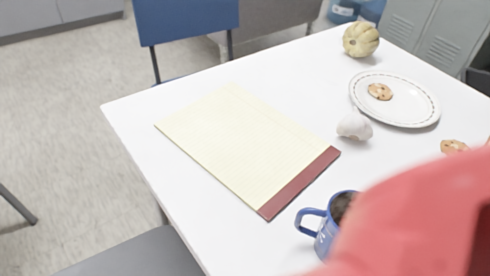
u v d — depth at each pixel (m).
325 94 0.791
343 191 0.474
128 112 0.694
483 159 0.131
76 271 0.737
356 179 0.616
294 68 0.858
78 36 2.284
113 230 1.307
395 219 0.120
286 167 0.614
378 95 0.782
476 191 0.124
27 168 1.480
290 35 2.521
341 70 0.869
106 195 1.416
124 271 0.746
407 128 0.729
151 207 1.394
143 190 1.450
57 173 1.474
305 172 0.609
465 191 0.124
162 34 1.144
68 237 1.271
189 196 0.562
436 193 0.122
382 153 0.669
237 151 0.632
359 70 0.877
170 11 1.119
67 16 2.221
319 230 0.481
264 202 0.557
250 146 0.644
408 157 0.667
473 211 0.121
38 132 1.636
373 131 0.713
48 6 2.117
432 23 1.940
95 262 0.754
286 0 1.802
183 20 1.158
